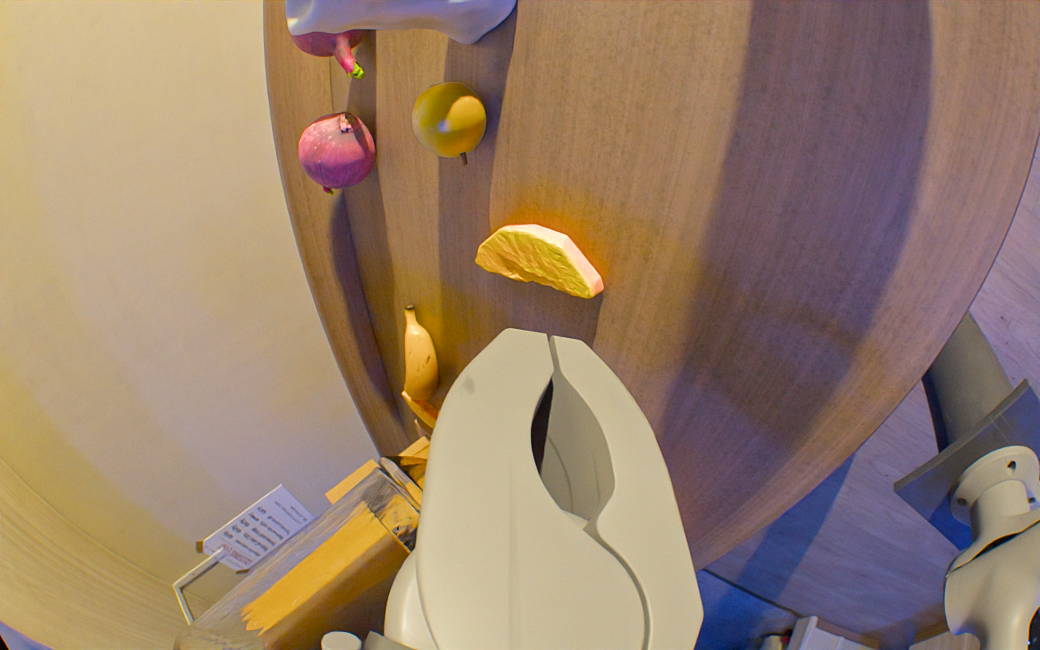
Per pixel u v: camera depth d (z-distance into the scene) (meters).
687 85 0.129
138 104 0.149
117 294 0.195
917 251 0.096
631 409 0.106
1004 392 0.154
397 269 0.368
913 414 0.740
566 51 0.153
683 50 0.122
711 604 1.938
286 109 0.271
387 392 0.585
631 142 0.159
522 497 0.074
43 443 0.112
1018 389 0.112
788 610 1.465
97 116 0.116
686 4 0.109
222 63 0.201
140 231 0.202
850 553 1.057
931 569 0.751
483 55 0.182
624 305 0.208
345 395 0.531
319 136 0.236
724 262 0.159
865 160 0.097
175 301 0.260
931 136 0.073
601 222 0.192
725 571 1.666
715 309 0.172
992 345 0.494
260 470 0.424
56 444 0.130
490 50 0.177
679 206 0.160
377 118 0.272
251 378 0.375
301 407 0.462
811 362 0.149
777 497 0.194
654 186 0.163
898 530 0.861
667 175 0.157
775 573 1.414
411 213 0.303
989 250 0.070
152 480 0.261
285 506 0.484
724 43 0.110
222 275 0.302
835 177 0.109
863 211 0.107
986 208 0.066
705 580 1.833
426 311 0.367
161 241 0.226
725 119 0.127
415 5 0.121
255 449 0.408
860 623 1.116
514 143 0.201
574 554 0.066
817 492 1.087
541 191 0.207
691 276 0.173
